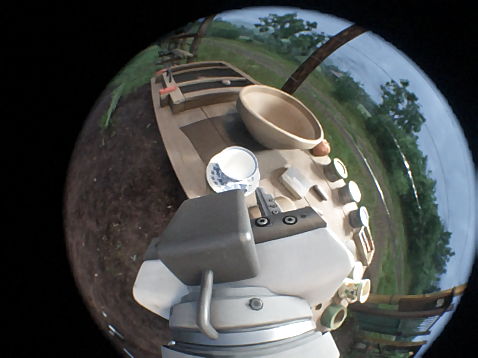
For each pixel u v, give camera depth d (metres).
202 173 0.275
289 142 0.273
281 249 0.052
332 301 0.371
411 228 6.769
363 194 2.482
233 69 0.371
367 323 1.269
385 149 5.916
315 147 0.460
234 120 0.354
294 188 0.363
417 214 5.602
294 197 0.386
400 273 4.666
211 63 0.328
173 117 0.252
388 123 4.399
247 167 0.294
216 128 0.316
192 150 0.271
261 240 0.059
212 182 0.268
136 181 0.700
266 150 0.380
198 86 0.279
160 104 0.222
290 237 0.058
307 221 0.068
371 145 5.579
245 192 0.300
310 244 0.053
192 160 0.268
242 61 2.104
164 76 0.180
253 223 0.070
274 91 0.317
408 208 6.636
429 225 4.758
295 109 0.377
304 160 0.456
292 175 0.372
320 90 4.318
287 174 0.364
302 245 0.053
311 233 0.059
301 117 0.387
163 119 0.234
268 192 0.348
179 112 0.264
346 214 0.510
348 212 0.523
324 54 0.283
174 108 0.233
